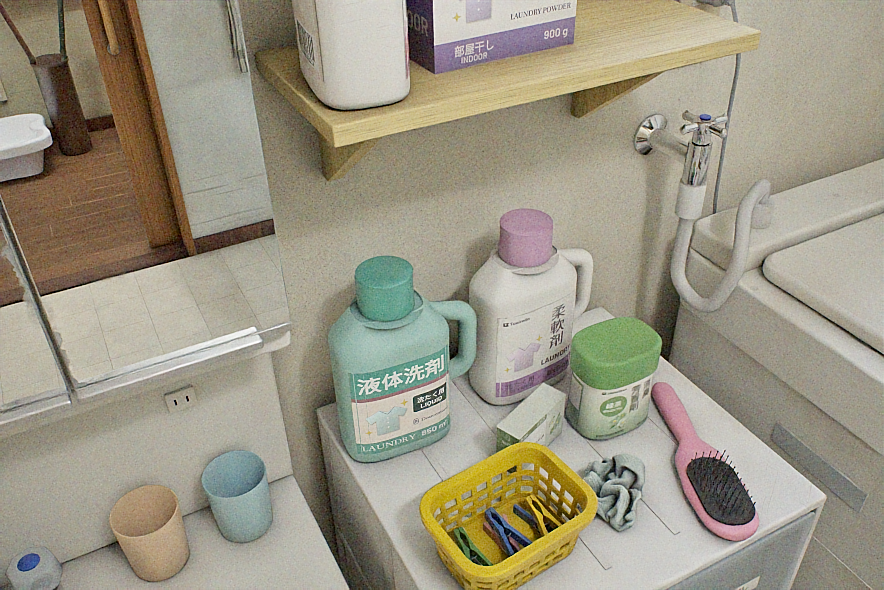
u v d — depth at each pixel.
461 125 0.968
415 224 1.014
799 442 1.093
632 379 0.953
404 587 0.914
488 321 0.980
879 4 1.216
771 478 0.950
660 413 1.043
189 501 1.020
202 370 0.773
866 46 1.253
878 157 1.430
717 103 1.160
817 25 1.175
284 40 0.811
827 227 1.170
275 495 1.057
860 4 1.195
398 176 0.963
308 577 0.953
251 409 0.989
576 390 0.990
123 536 0.895
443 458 0.988
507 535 0.882
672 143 1.079
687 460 0.950
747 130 1.223
